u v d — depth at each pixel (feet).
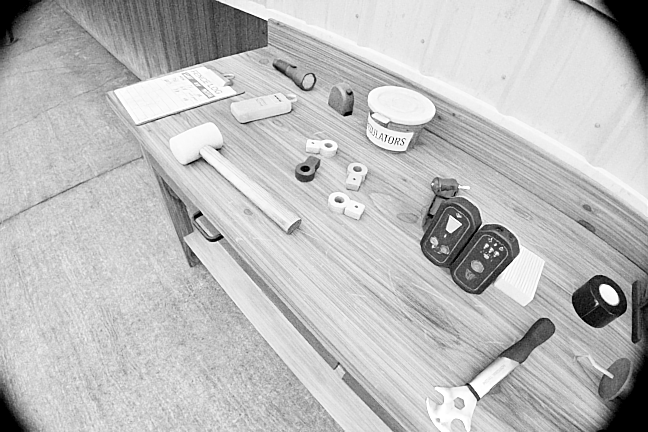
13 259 4.563
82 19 11.284
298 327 2.109
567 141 2.109
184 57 6.059
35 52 10.084
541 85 2.072
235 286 3.882
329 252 1.795
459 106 2.446
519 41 2.036
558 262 1.886
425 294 1.666
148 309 4.318
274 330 3.559
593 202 2.000
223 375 3.848
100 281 4.516
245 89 2.983
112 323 4.121
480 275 1.562
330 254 1.787
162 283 4.609
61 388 3.470
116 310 4.251
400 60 2.814
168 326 4.190
